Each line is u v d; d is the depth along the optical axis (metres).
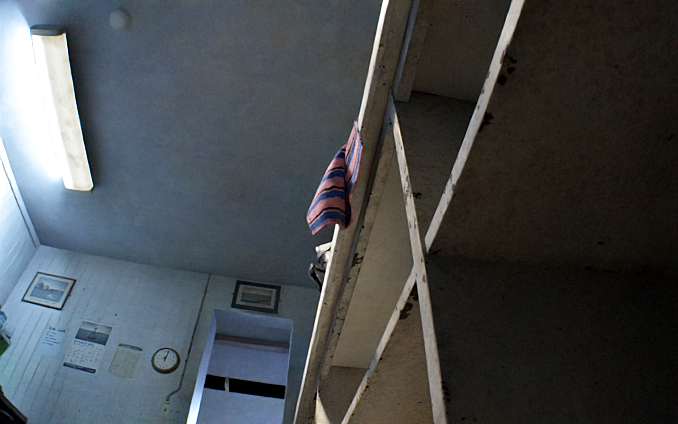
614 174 0.304
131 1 2.020
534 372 0.287
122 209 2.991
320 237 3.107
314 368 1.183
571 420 0.257
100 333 2.804
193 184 2.821
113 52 2.207
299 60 2.250
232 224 3.050
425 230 0.391
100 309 2.969
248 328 4.884
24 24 2.060
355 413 0.596
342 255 0.867
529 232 0.347
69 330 2.773
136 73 2.297
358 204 0.779
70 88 2.277
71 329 2.783
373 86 0.616
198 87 2.359
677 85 0.250
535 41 0.242
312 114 2.464
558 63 0.250
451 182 0.328
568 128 0.280
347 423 0.625
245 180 2.789
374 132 0.681
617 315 0.339
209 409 5.634
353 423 0.624
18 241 2.954
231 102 2.421
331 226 3.033
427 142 0.515
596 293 0.358
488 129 0.285
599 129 0.279
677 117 0.267
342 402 1.082
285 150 2.630
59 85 2.228
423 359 0.485
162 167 2.734
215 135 2.569
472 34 0.568
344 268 0.893
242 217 3.002
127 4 2.030
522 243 0.356
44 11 2.021
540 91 0.264
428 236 0.369
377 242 0.841
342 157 0.723
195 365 2.790
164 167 2.734
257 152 2.644
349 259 0.845
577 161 0.298
